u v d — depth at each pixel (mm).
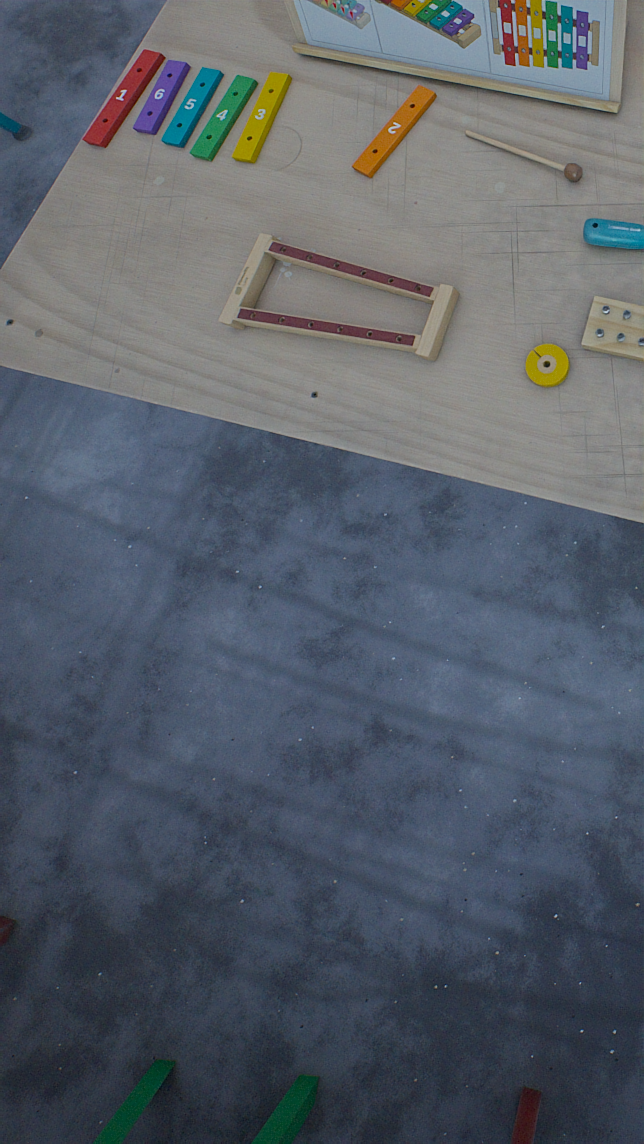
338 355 600
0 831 1146
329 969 1076
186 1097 1025
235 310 592
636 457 565
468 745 1183
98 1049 1045
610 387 587
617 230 605
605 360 595
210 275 628
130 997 1067
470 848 1130
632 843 1131
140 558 1297
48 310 618
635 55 713
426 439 572
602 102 675
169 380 593
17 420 1395
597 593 1267
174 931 1096
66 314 616
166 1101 1023
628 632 1243
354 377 592
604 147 673
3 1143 1009
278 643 1243
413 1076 1030
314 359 598
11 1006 1064
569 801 1152
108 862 1129
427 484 1341
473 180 661
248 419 580
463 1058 1037
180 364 598
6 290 625
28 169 1609
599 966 1074
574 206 650
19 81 1700
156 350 603
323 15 678
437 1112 1016
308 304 617
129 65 715
